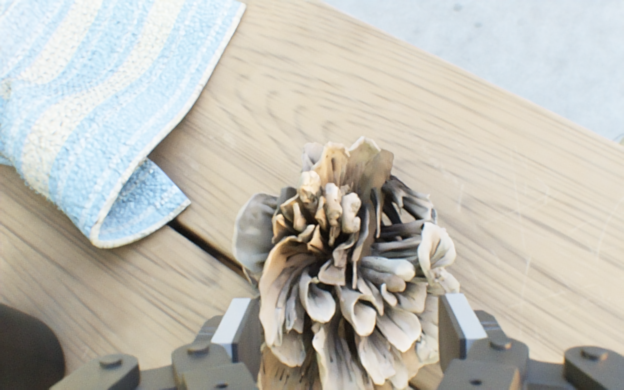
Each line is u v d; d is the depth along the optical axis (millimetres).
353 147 235
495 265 289
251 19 361
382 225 257
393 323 241
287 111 336
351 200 224
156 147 341
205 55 353
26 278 325
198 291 308
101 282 318
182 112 335
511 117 314
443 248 239
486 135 313
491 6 1275
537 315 279
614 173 296
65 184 304
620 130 1139
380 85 333
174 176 333
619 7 1228
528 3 1264
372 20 1309
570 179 298
